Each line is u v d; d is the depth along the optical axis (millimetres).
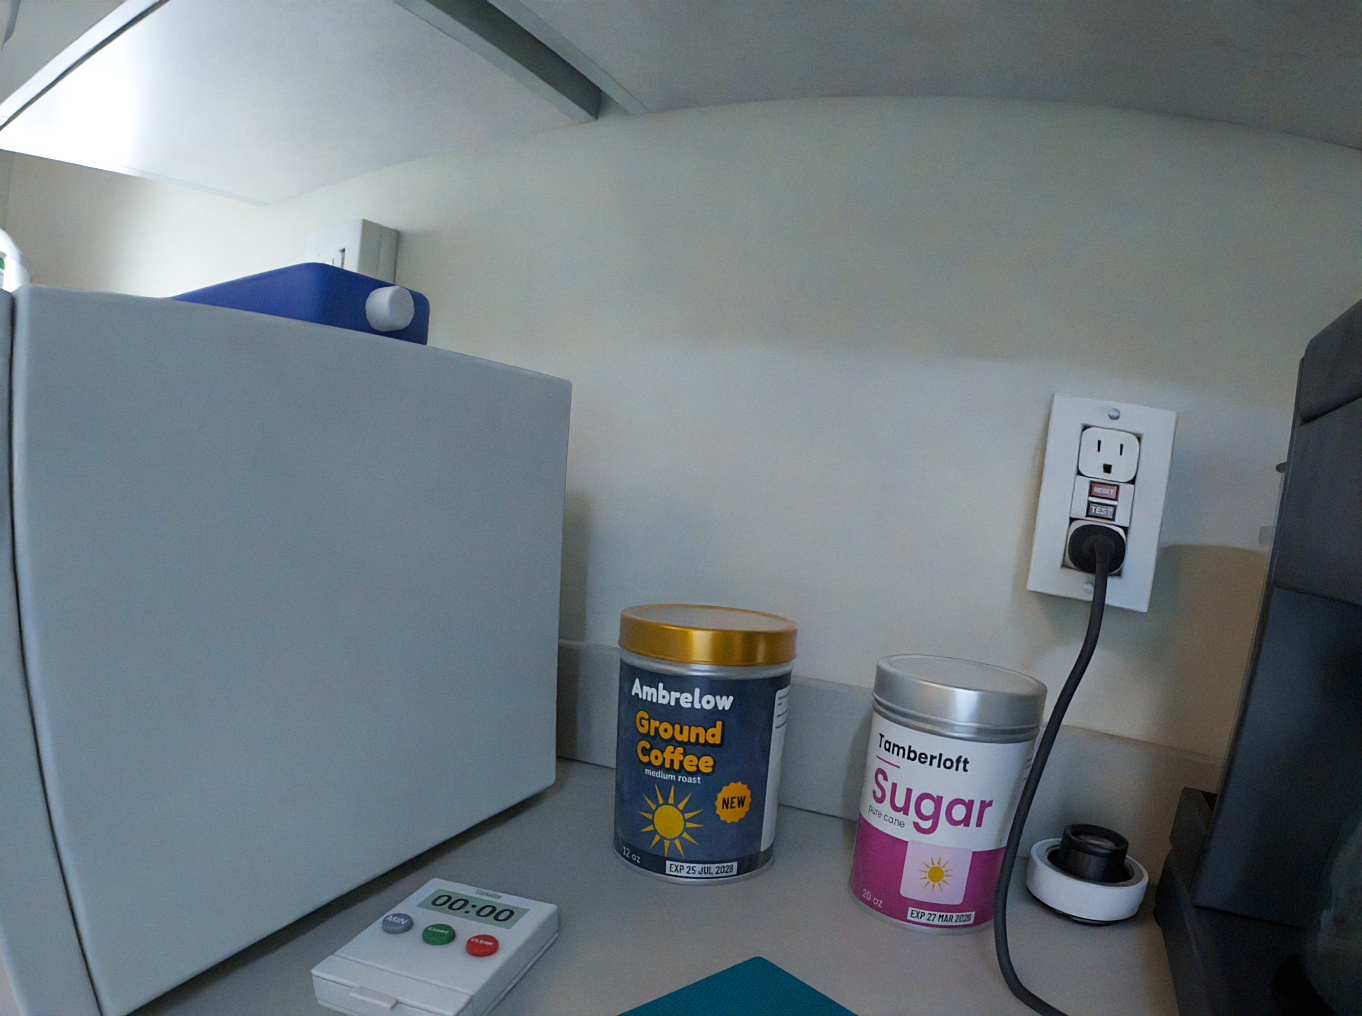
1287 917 349
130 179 635
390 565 345
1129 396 435
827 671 552
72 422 186
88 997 232
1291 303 382
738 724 418
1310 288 375
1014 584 494
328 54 343
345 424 297
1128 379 432
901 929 419
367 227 521
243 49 315
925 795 395
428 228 545
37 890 209
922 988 367
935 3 304
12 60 275
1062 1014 343
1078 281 422
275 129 432
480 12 340
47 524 189
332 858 347
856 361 482
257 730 293
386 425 319
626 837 451
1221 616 455
